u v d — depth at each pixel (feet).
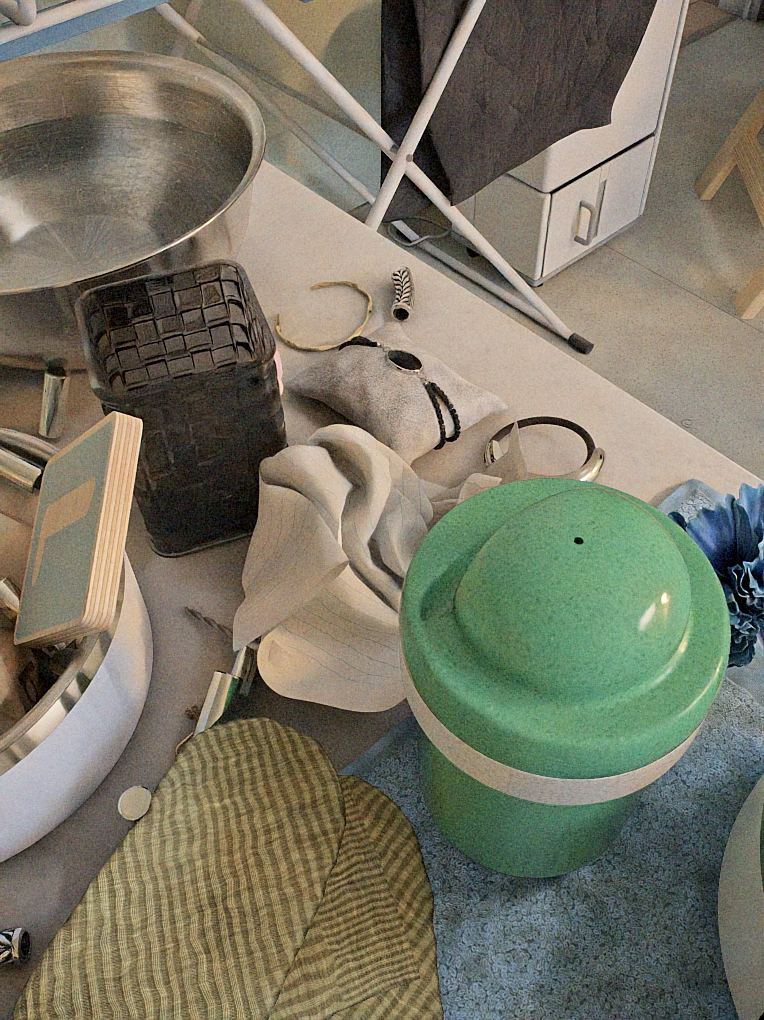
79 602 0.908
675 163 7.127
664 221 6.643
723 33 8.518
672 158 7.173
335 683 1.177
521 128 4.168
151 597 1.309
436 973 0.968
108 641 1.020
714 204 6.762
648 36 5.188
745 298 5.912
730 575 1.090
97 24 2.596
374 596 1.187
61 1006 0.897
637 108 5.541
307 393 1.518
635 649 0.698
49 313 1.307
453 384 1.458
